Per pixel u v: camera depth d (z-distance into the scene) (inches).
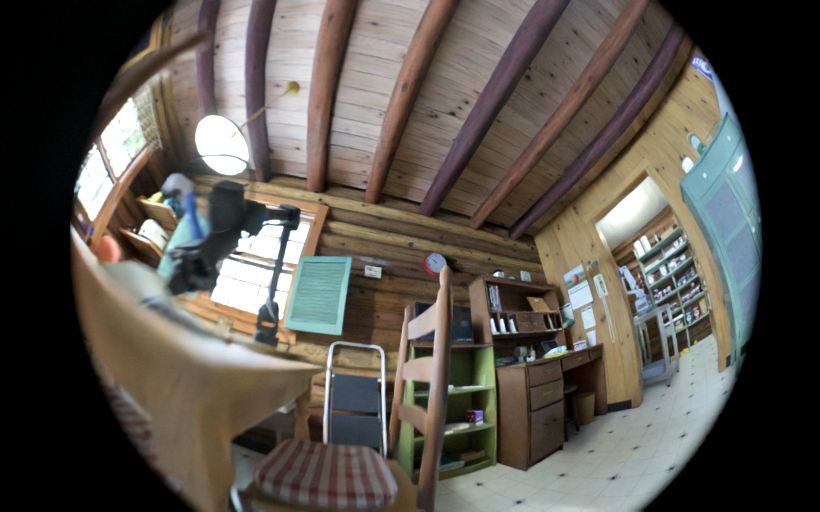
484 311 62.59
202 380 2.03
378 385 48.39
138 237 23.72
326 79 40.90
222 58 27.30
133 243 25.58
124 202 19.58
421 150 68.01
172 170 45.25
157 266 34.32
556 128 50.39
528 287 77.58
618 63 26.89
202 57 20.44
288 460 9.72
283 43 31.90
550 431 32.25
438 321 16.48
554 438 31.17
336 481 8.62
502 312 62.80
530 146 59.89
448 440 43.54
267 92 43.93
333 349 49.77
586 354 48.89
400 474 13.17
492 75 42.45
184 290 6.97
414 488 10.39
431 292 69.12
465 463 33.94
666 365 29.61
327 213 71.46
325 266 55.84
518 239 103.21
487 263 85.70
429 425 11.69
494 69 42.75
